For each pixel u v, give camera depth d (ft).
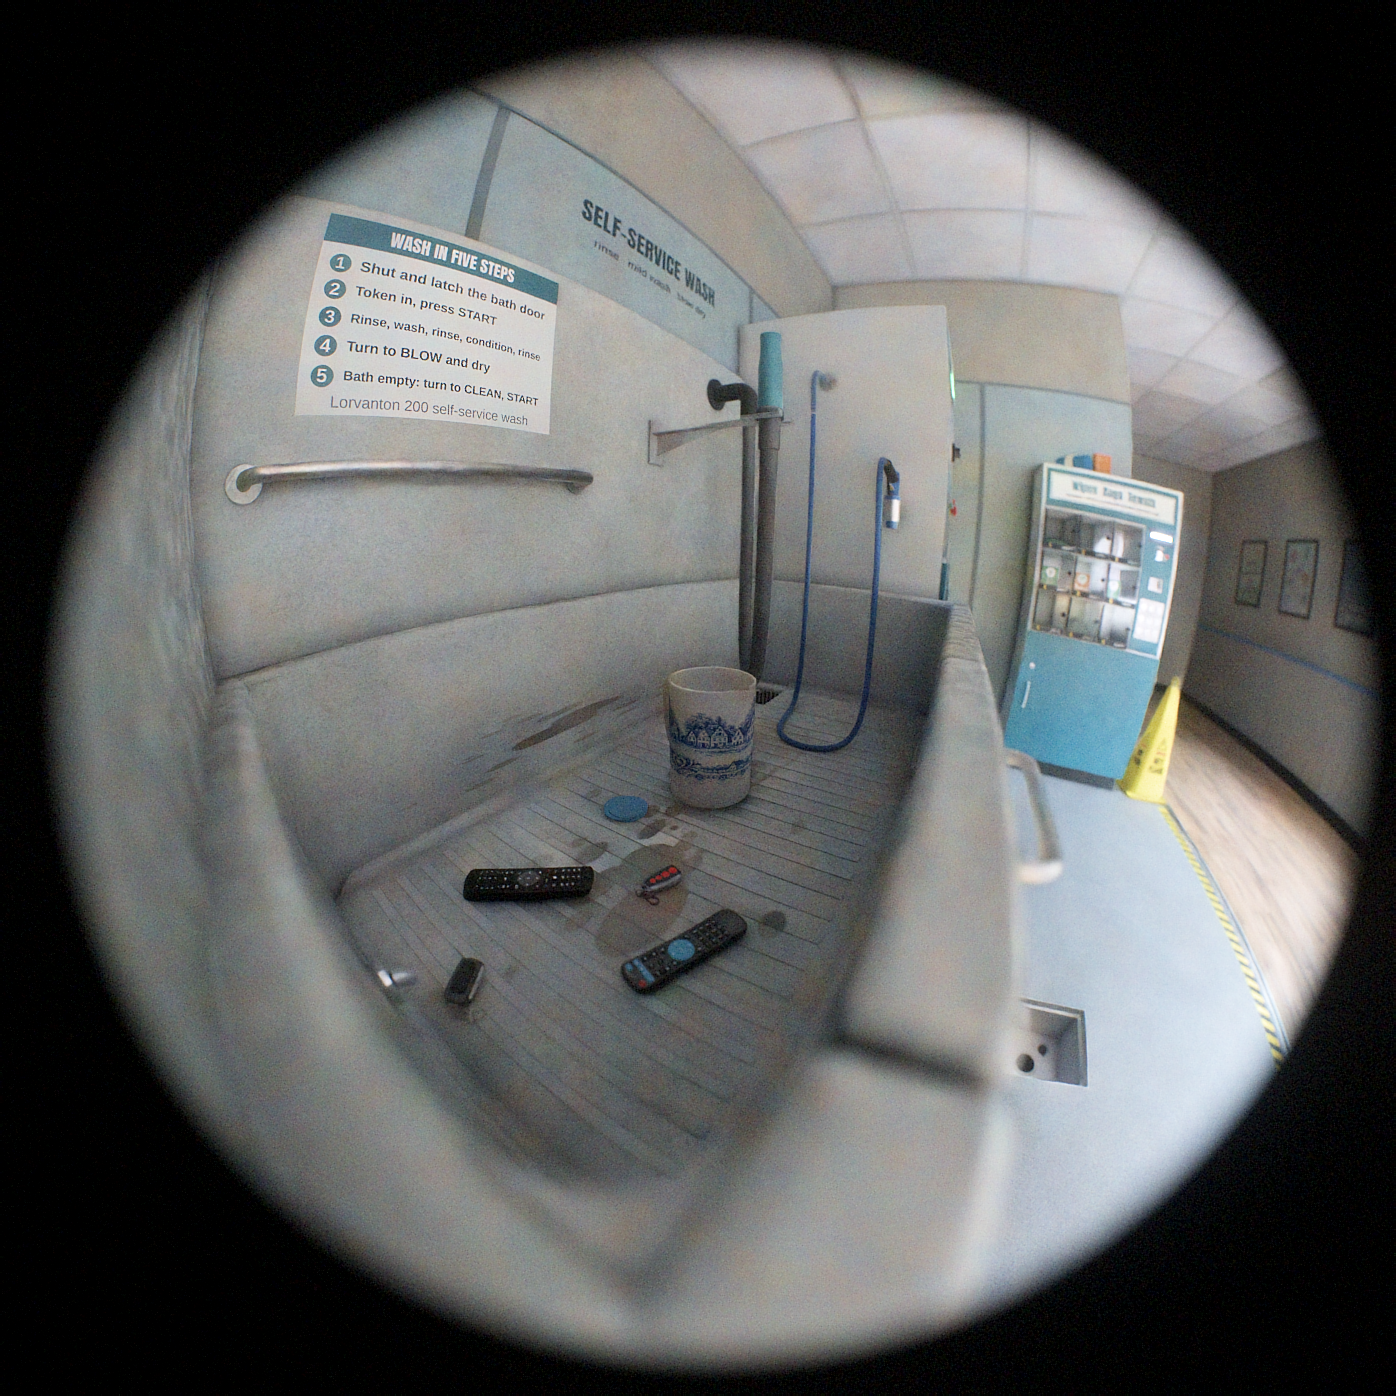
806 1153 0.182
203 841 0.347
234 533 1.013
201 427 0.728
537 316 1.878
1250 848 3.366
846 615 4.125
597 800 2.528
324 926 0.351
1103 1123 1.359
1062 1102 1.642
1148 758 5.039
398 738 1.805
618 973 1.420
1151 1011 2.007
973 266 4.257
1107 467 4.338
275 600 1.251
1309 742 4.029
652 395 2.920
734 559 4.584
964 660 1.457
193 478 0.780
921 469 3.462
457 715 2.089
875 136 2.103
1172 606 10.400
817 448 3.899
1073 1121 1.476
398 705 1.780
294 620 1.349
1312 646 4.055
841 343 3.362
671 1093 0.990
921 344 2.992
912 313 2.897
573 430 2.423
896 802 2.554
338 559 1.468
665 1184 0.182
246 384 0.818
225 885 0.299
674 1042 1.164
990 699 1.057
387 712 1.733
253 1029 0.174
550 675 2.615
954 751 0.749
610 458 2.764
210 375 0.663
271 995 0.211
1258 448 4.795
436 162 0.907
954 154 2.037
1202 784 5.288
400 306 1.226
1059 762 5.777
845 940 1.580
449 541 1.952
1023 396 5.081
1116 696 5.010
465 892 1.639
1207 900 2.868
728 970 1.452
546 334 1.983
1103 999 2.312
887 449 3.558
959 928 0.365
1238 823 3.974
